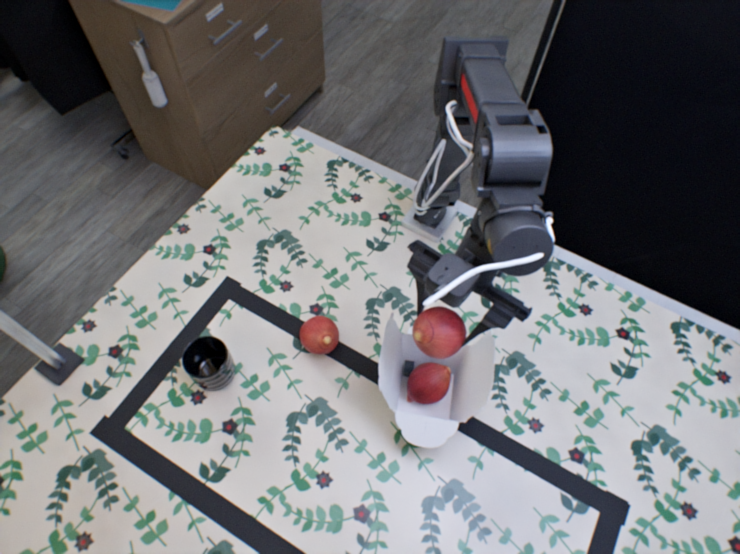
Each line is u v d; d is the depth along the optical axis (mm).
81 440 875
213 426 892
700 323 1019
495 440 891
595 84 1343
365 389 932
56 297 1990
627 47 1228
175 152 2159
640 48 1209
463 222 1127
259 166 1194
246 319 996
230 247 1079
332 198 1152
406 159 2396
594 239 1722
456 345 674
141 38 1653
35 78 1899
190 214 1120
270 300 1018
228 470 856
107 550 793
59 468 851
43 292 2000
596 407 925
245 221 1114
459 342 676
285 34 2088
